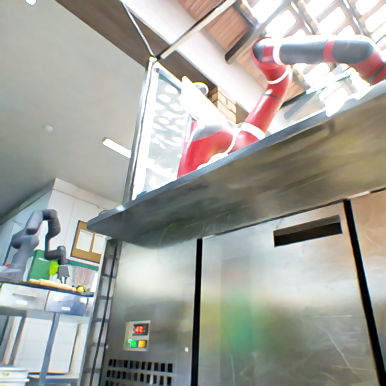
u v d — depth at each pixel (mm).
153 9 2080
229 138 1183
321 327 636
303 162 735
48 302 2437
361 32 2896
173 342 900
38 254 4143
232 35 2632
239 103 2616
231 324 787
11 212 5935
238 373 725
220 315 820
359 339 582
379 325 569
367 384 549
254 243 829
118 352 1055
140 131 1595
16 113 3497
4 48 2744
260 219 846
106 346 1105
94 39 2623
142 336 1025
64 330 4199
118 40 2094
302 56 1056
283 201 815
